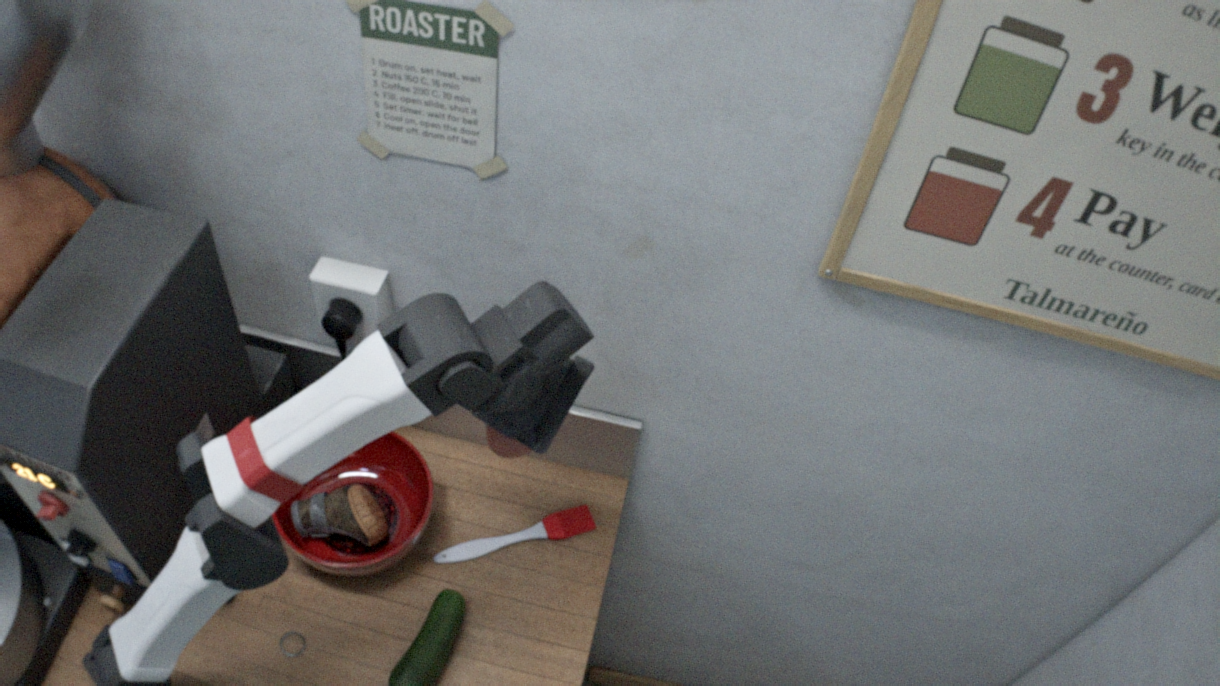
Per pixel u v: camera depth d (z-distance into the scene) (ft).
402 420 2.173
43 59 2.233
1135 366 2.703
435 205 2.853
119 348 2.261
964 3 1.934
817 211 2.551
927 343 2.849
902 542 3.786
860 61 2.158
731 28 2.173
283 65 2.534
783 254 2.703
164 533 2.705
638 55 2.291
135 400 2.394
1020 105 2.097
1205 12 1.749
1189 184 2.113
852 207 2.464
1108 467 3.121
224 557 2.109
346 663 3.051
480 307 3.183
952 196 2.362
